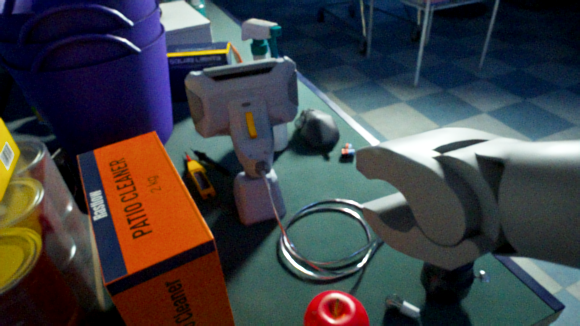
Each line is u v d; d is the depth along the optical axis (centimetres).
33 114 102.1
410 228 27.0
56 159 65.3
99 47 64.3
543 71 241.0
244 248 62.2
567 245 17.4
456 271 47.7
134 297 31.6
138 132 78.1
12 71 66.6
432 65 255.2
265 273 58.1
